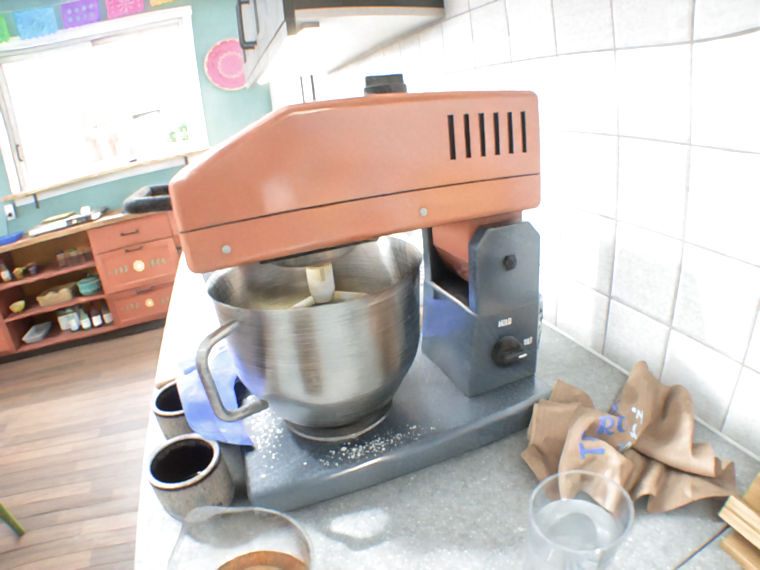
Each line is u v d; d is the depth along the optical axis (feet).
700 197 1.295
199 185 1.036
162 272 9.597
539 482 1.364
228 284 1.573
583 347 2.106
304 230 1.167
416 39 2.979
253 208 1.102
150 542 1.239
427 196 1.255
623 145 1.588
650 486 1.125
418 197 1.246
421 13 2.484
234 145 1.036
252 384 1.339
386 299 1.229
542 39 1.830
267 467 1.378
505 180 1.325
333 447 1.448
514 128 1.276
